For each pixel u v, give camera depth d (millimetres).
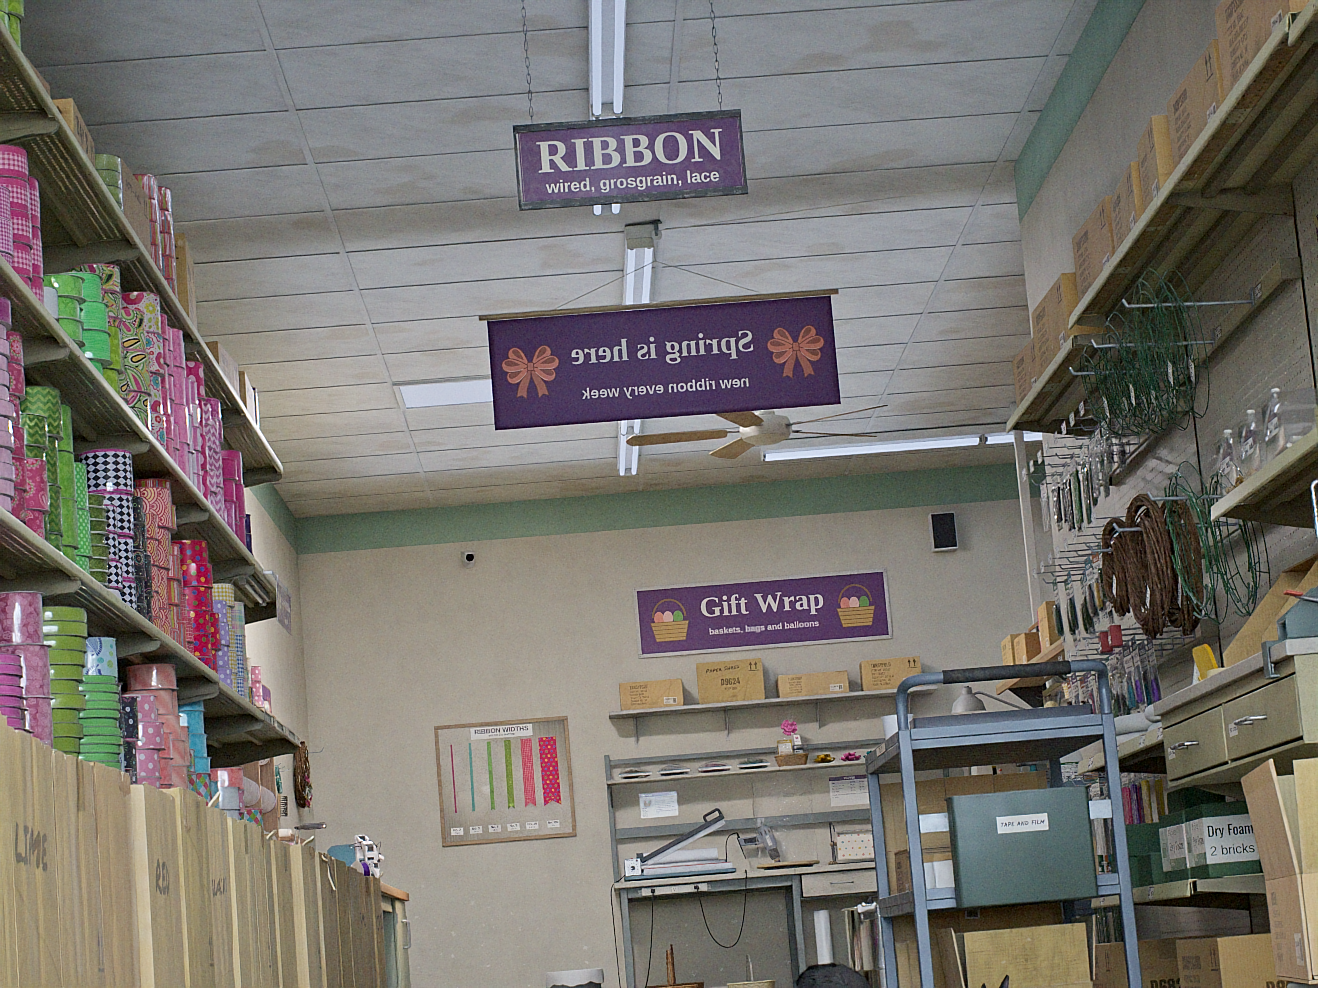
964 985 6539
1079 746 6639
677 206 10642
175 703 7502
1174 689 8023
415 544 16842
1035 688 14369
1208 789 6120
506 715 16687
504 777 16617
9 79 5725
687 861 16121
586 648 16761
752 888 16449
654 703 16450
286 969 6028
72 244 6981
